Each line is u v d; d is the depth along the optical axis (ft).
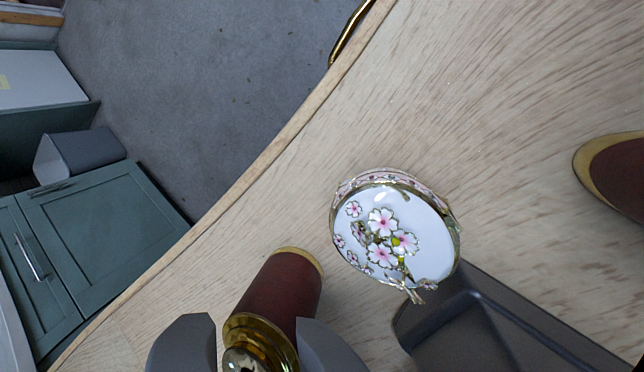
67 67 6.263
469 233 0.494
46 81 5.382
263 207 0.764
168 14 4.676
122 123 5.260
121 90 5.273
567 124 0.432
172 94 4.619
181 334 0.359
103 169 4.146
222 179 4.093
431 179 0.532
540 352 0.382
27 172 5.265
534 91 0.450
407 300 0.542
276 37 3.682
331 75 0.672
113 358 1.152
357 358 0.304
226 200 0.829
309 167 0.697
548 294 0.448
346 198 0.503
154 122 4.827
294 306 0.511
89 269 2.769
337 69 0.664
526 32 0.455
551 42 0.440
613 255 0.416
